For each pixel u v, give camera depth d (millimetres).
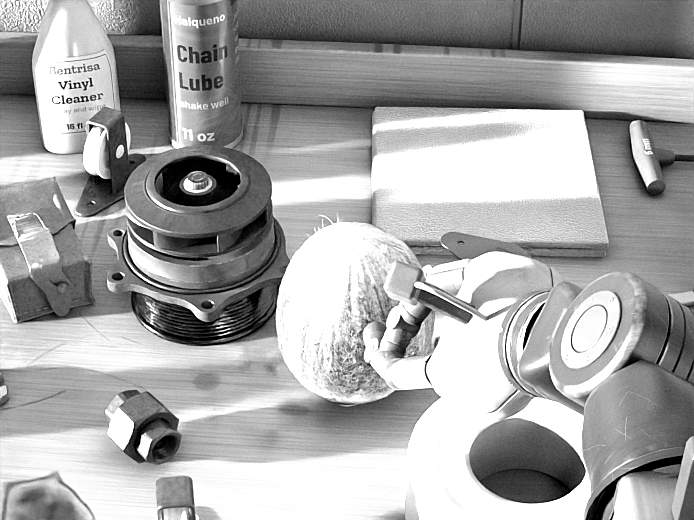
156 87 1391
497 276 860
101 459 1051
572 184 1267
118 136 1261
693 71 1327
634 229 1245
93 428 1075
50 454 1055
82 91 1293
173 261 1099
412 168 1286
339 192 1288
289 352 1050
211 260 1100
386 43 1375
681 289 1185
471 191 1261
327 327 1017
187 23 1247
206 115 1303
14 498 1023
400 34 1367
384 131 1329
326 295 1013
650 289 726
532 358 779
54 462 1049
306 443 1062
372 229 1035
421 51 1349
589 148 1307
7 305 1175
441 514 940
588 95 1354
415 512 969
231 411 1087
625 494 645
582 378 724
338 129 1360
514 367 811
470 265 875
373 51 1349
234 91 1307
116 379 1113
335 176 1305
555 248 1215
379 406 1089
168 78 1298
